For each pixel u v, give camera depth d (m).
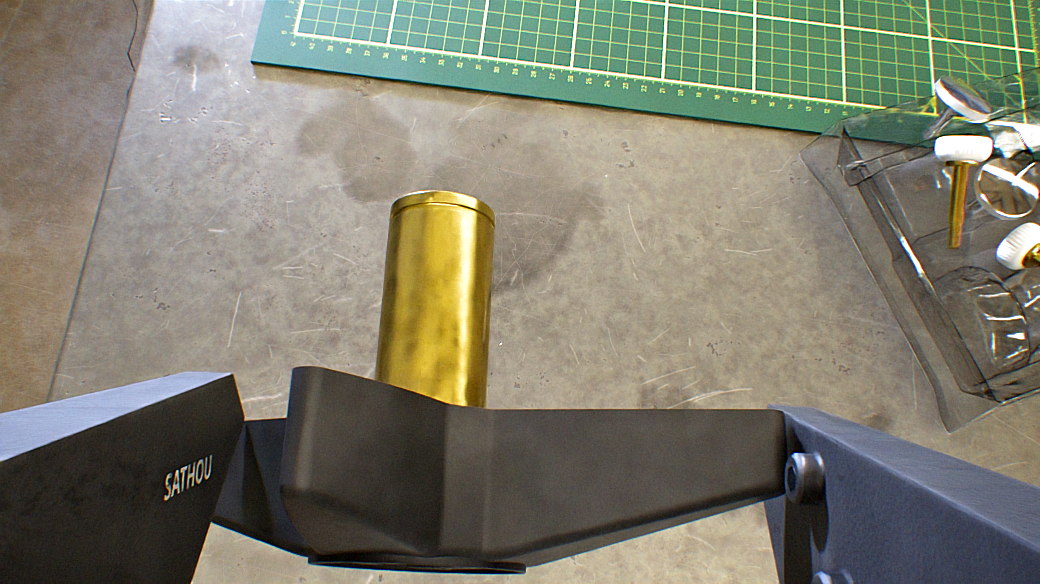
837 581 0.092
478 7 0.489
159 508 0.100
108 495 0.087
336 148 0.457
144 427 0.095
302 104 0.464
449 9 0.488
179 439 0.105
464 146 0.461
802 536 0.108
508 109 0.470
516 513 0.112
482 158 0.459
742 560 0.396
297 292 0.428
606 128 0.470
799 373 0.428
